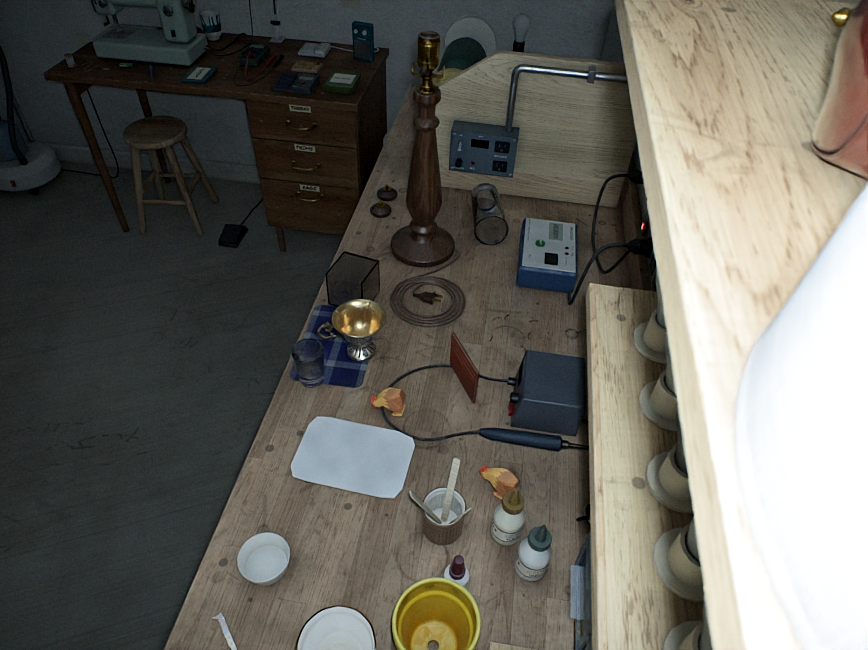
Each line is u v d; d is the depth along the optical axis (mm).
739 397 171
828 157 256
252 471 940
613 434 529
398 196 1484
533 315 1209
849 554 115
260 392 2179
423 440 986
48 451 1972
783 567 133
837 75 247
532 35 2420
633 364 587
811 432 128
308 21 2516
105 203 2950
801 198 250
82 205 2931
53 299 2469
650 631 414
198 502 1870
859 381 116
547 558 802
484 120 1379
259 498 909
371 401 1023
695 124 293
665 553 450
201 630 775
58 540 1765
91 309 2437
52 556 1731
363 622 750
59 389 2150
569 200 1490
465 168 1417
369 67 2349
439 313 1196
